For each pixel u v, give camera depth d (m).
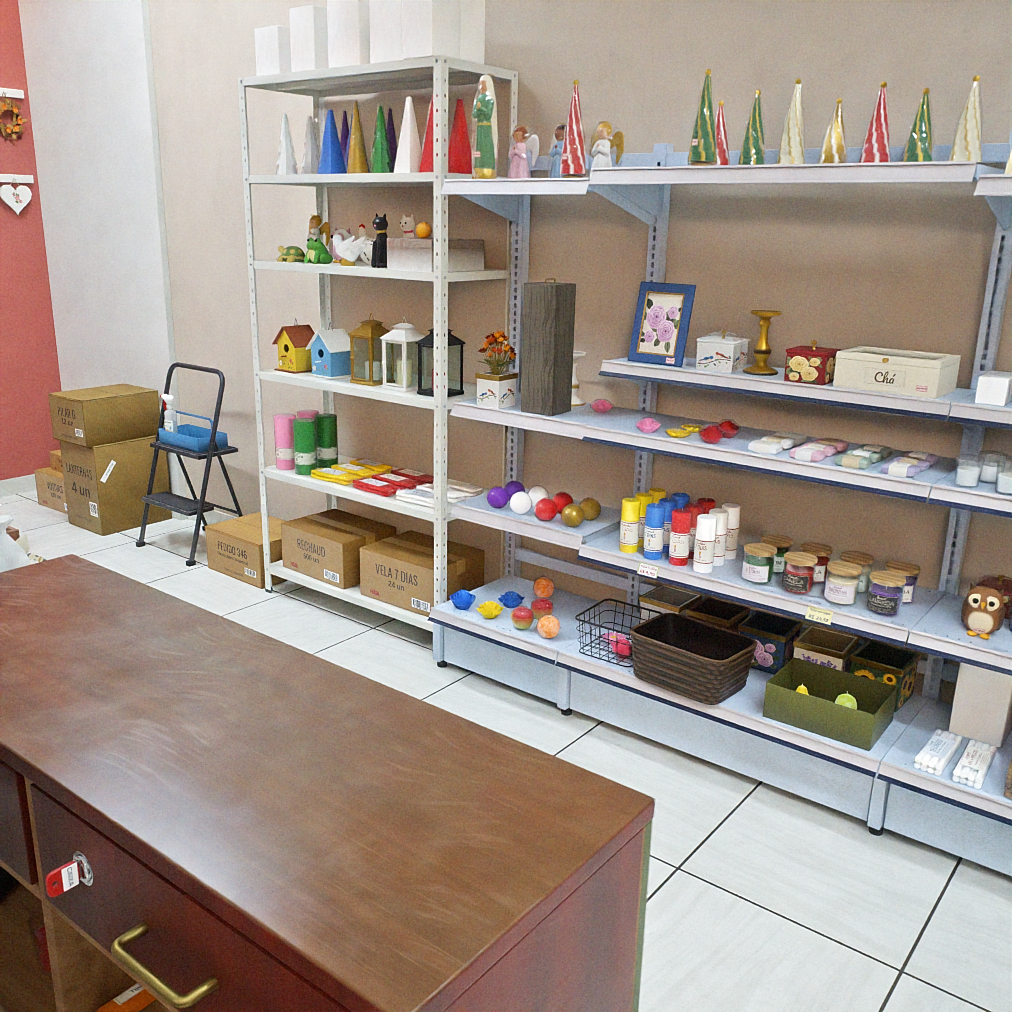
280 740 0.879
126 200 4.373
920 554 2.553
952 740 2.292
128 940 0.747
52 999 1.043
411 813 0.775
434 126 2.783
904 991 1.868
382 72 3.056
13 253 4.779
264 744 0.872
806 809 2.445
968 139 2.138
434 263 2.893
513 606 3.092
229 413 4.294
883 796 2.296
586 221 2.963
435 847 0.734
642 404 2.919
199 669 1.013
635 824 0.781
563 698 2.854
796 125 2.370
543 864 0.717
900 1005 1.835
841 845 2.306
